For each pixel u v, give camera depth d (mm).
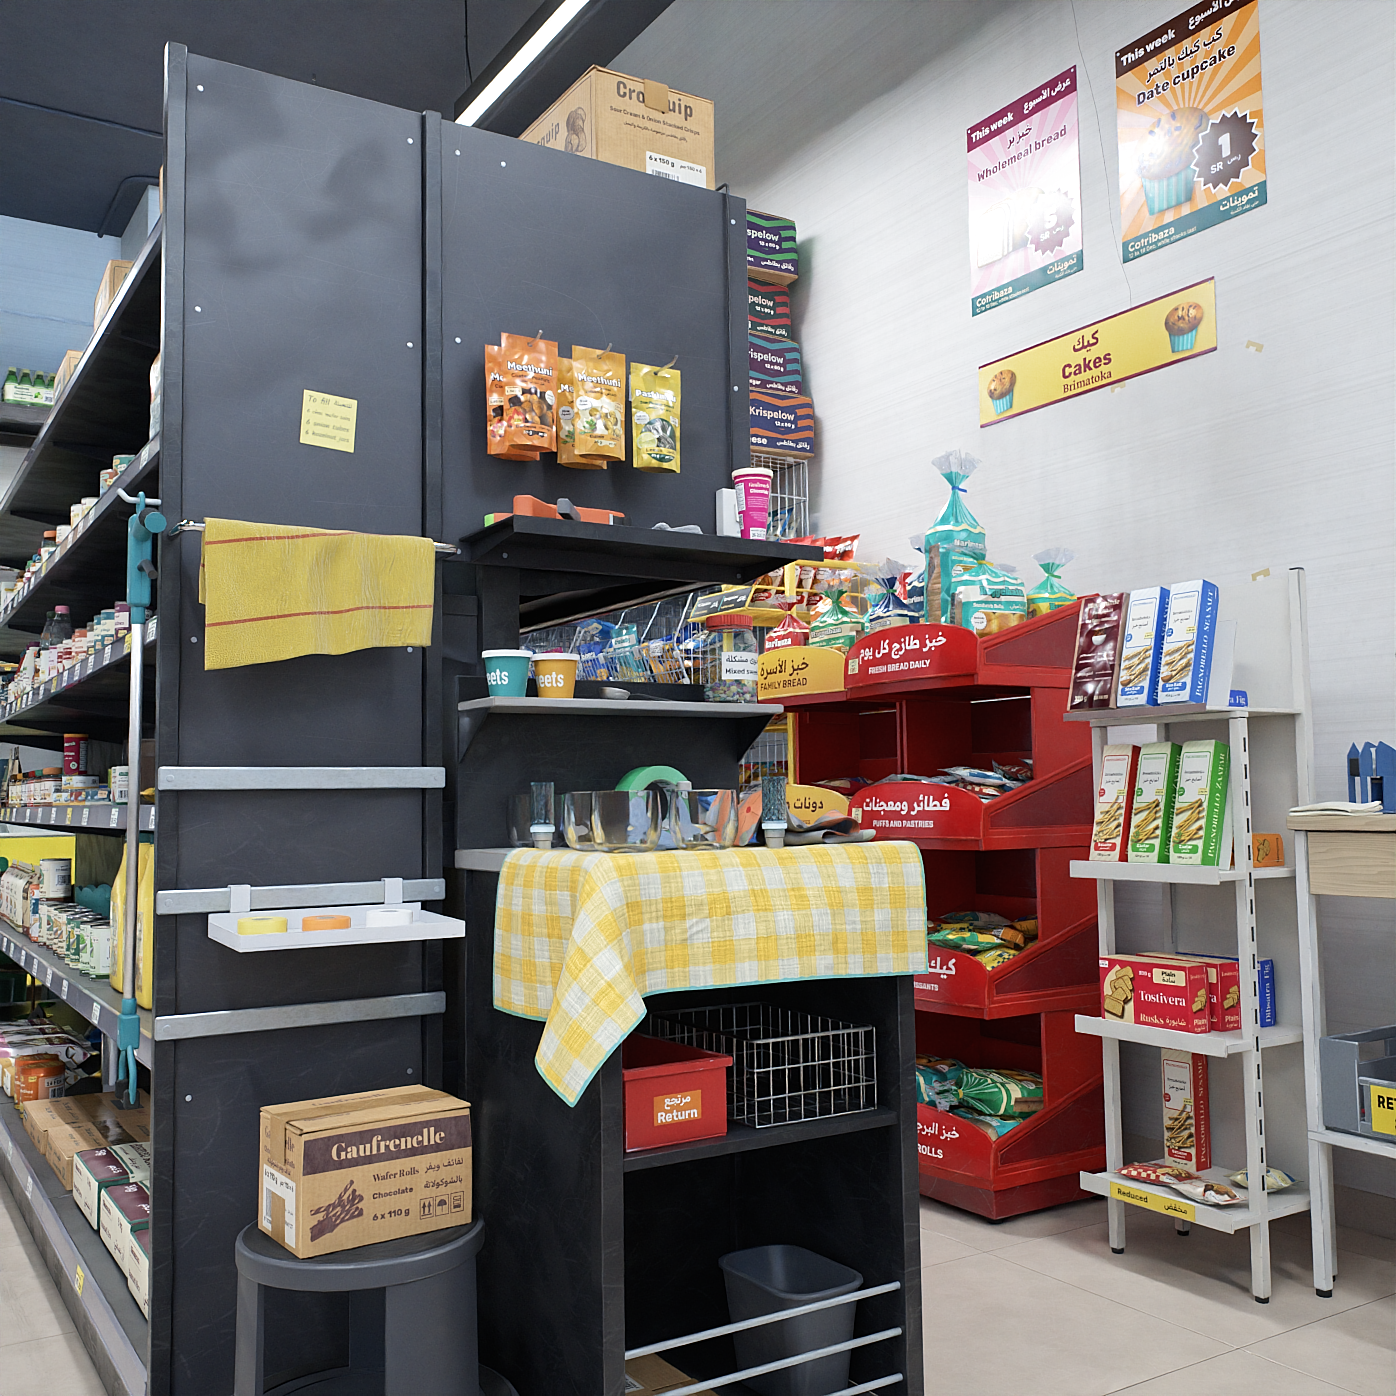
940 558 3248
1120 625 2772
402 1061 1958
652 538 2007
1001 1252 2814
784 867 1763
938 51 4150
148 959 2374
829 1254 2018
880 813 3263
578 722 2136
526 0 5471
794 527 4536
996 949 3115
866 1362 1941
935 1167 3070
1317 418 3055
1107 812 2785
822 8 4652
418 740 2003
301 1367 1782
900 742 3577
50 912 3396
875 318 4371
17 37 5680
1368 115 2971
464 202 2100
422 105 6283
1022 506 3809
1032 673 3134
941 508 4088
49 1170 2832
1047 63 3771
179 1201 1789
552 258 2174
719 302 2339
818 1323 1849
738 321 2358
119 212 7368
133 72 5964
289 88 1967
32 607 4094
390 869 1968
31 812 3601
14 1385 2237
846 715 4039
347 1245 1570
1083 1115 3131
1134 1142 3421
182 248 1860
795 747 4007
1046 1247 2841
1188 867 2575
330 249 1983
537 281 2157
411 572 1902
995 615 3127
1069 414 3672
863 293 4426
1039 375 3763
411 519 2020
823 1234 2032
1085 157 3647
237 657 1772
